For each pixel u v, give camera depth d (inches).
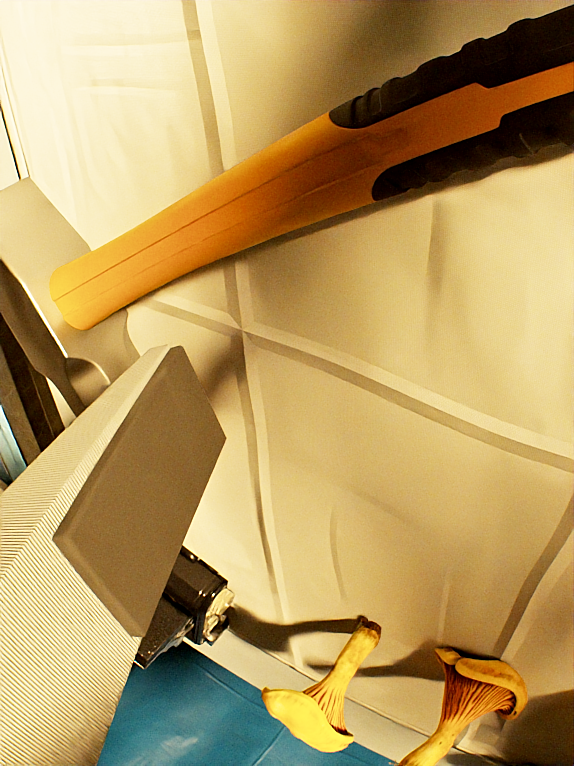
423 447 9.56
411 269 7.79
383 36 6.01
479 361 7.98
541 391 7.61
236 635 20.34
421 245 7.49
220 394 12.03
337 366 9.67
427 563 11.28
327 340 9.46
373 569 12.51
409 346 8.57
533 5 4.76
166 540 2.46
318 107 7.11
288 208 6.85
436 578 11.40
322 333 9.44
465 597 11.21
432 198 6.99
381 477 10.60
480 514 9.64
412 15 5.64
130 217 10.52
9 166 11.99
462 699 11.33
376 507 11.19
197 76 7.82
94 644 2.00
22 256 10.88
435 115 5.08
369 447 10.33
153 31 7.70
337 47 6.42
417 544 11.12
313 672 18.39
